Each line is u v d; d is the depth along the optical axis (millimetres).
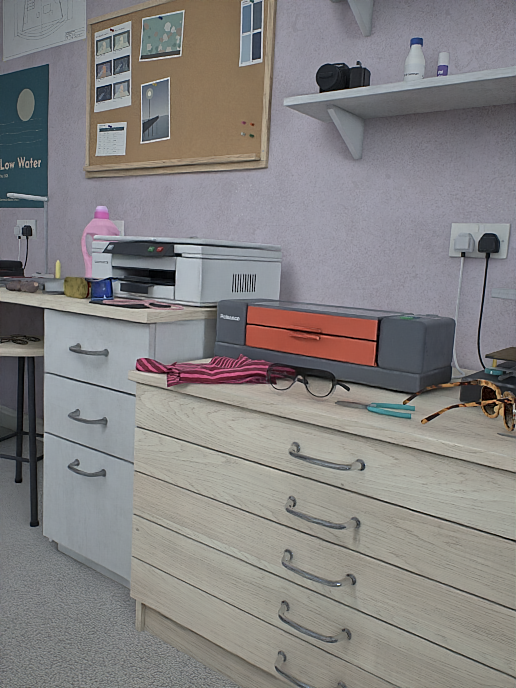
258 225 1967
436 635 951
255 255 1725
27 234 2695
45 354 1676
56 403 1663
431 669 960
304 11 1805
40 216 2678
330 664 1076
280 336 1392
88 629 1417
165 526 1308
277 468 1124
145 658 1326
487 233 1509
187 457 1251
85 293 1659
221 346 1503
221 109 2007
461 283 1587
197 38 2045
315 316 1332
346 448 1022
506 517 872
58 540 1708
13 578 1617
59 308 1588
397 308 1700
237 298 1685
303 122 1836
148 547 1346
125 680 1255
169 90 2139
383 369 1247
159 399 1288
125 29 2248
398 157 1664
